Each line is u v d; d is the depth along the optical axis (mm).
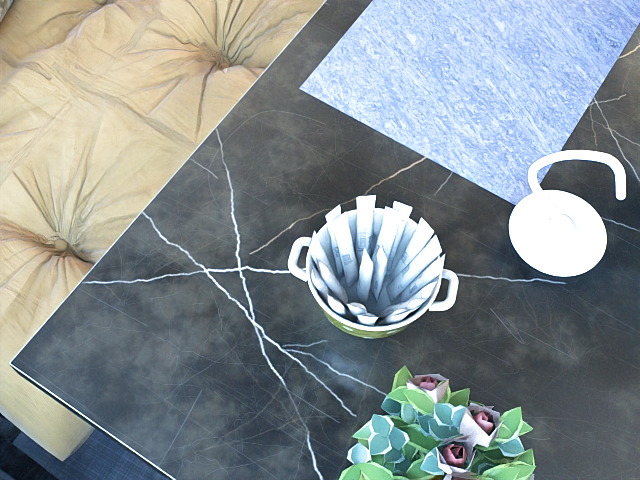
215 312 751
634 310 762
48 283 1049
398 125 851
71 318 745
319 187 815
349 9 924
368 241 735
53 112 1169
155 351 732
